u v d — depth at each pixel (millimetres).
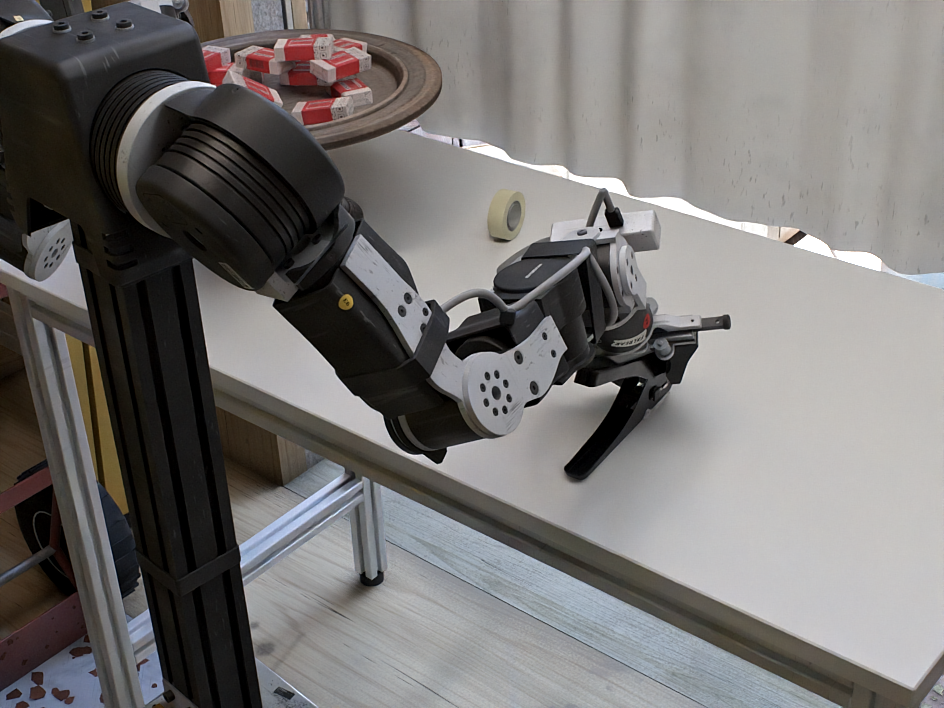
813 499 1226
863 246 1585
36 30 990
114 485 2484
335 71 1565
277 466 2612
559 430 1329
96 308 1094
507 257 1616
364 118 1520
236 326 1514
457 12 1813
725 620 1131
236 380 1430
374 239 963
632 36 1642
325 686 2197
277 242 899
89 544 1853
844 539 1180
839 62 1500
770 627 1102
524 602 2336
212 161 880
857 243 1585
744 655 1149
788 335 1451
